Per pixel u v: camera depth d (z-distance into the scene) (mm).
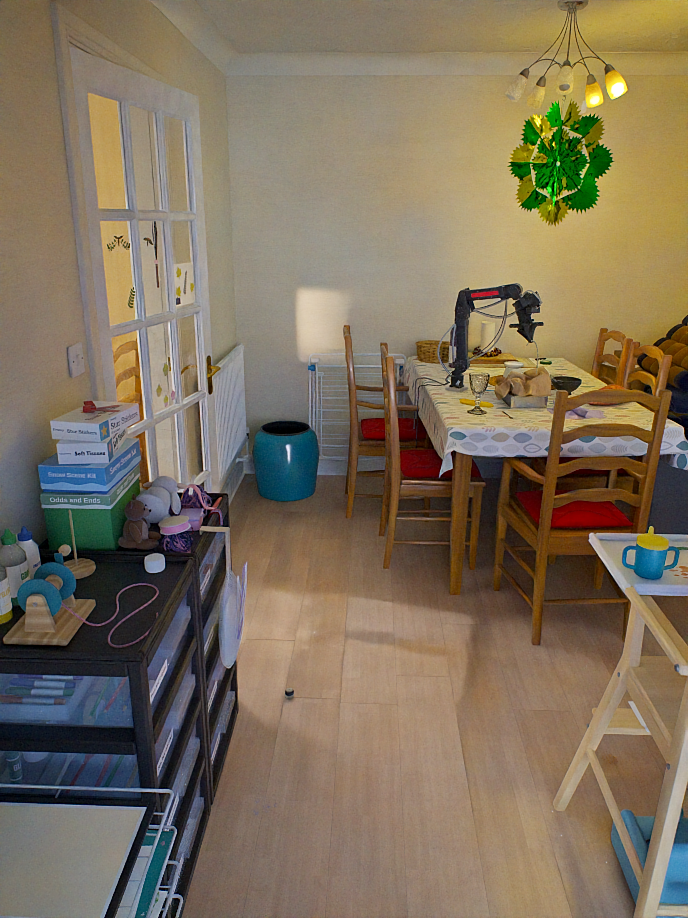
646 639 2782
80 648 1330
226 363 3638
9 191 1612
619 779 2082
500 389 3093
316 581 3215
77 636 1369
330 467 4557
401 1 2874
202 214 2780
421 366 3970
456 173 3997
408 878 1765
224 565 2043
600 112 3873
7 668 1305
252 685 2494
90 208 2056
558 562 3408
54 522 1692
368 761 2146
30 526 1740
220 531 1794
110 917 1056
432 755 2172
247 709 2371
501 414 3000
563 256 4114
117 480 1727
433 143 3953
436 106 3895
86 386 2067
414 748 2200
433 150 3964
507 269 4149
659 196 3994
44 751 1361
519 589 2874
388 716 2341
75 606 1442
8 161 1606
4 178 1589
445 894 1723
